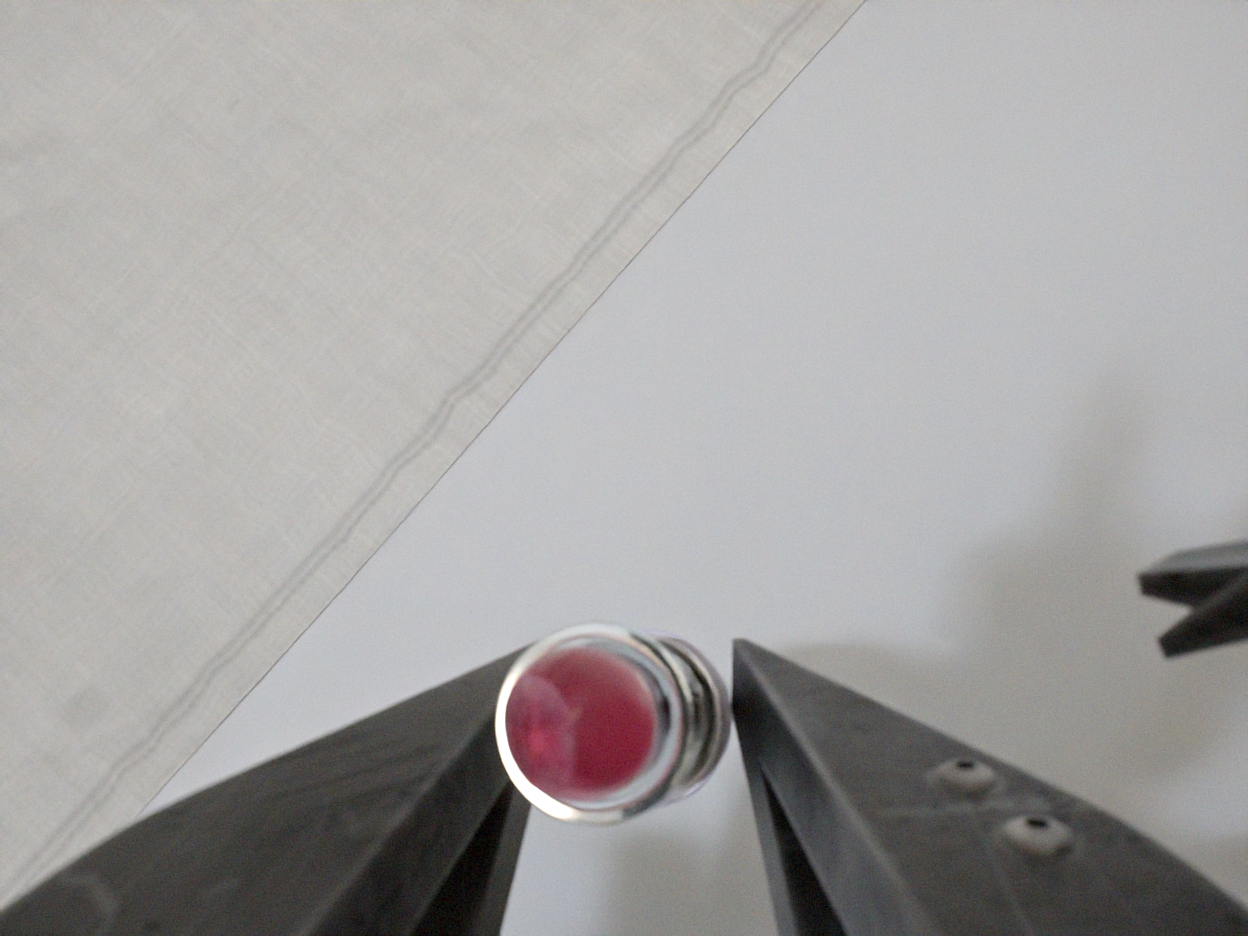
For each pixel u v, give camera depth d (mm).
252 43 283
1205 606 64
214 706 252
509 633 253
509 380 264
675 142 274
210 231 274
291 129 278
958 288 265
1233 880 237
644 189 272
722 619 252
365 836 73
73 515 262
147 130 280
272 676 253
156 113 281
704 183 272
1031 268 265
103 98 282
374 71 281
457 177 274
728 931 239
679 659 105
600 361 265
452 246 271
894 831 72
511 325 266
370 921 70
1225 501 252
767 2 280
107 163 279
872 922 70
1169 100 272
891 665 248
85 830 248
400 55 281
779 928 105
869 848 70
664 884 241
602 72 278
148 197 276
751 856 242
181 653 254
